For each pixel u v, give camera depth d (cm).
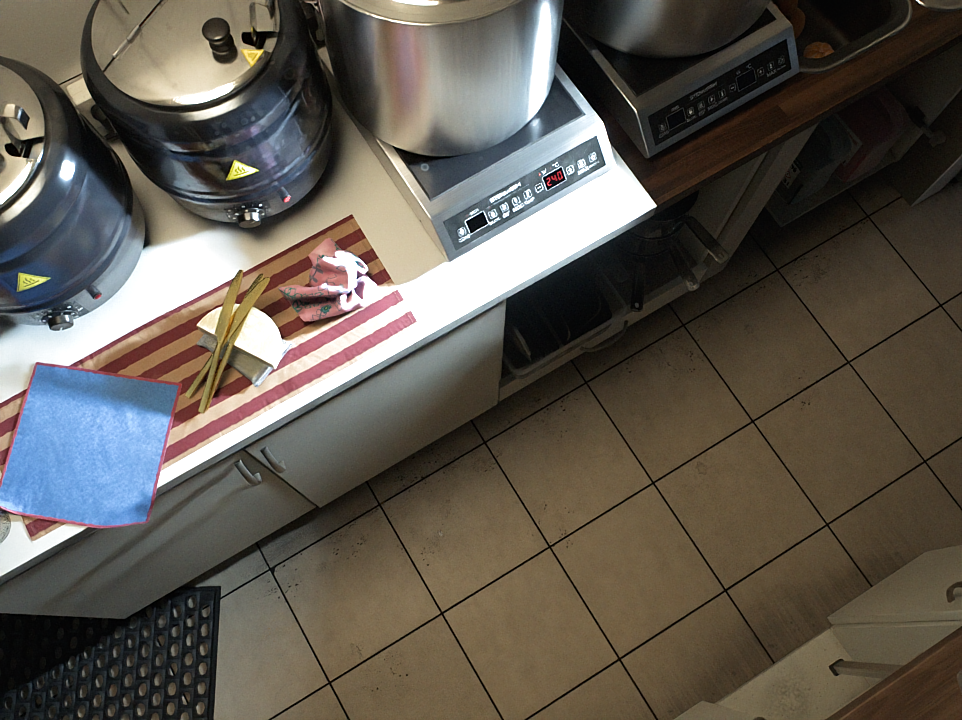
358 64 125.1
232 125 120.8
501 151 144.0
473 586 220.7
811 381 235.4
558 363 222.2
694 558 222.1
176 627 218.5
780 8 175.2
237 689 214.1
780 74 158.6
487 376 194.2
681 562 221.9
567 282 209.0
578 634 217.0
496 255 149.6
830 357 237.3
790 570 221.0
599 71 154.4
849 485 227.1
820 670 201.9
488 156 143.8
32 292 127.6
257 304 147.4
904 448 229.8
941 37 165.7
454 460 230.2
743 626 217.2
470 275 148.6
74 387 143.3
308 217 152.1
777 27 155.1
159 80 119.2
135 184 154.3
